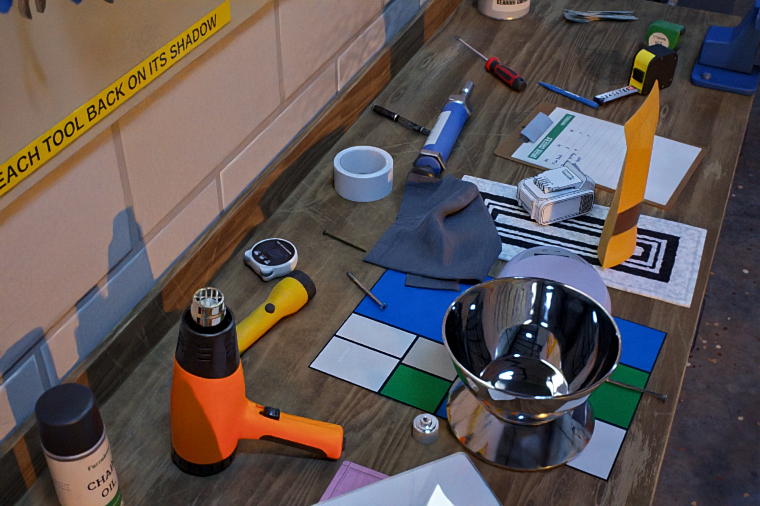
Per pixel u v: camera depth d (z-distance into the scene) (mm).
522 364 1247
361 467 1171
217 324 1033
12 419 1108
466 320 1226
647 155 1386
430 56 2045
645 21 2197
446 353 1331
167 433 1213
